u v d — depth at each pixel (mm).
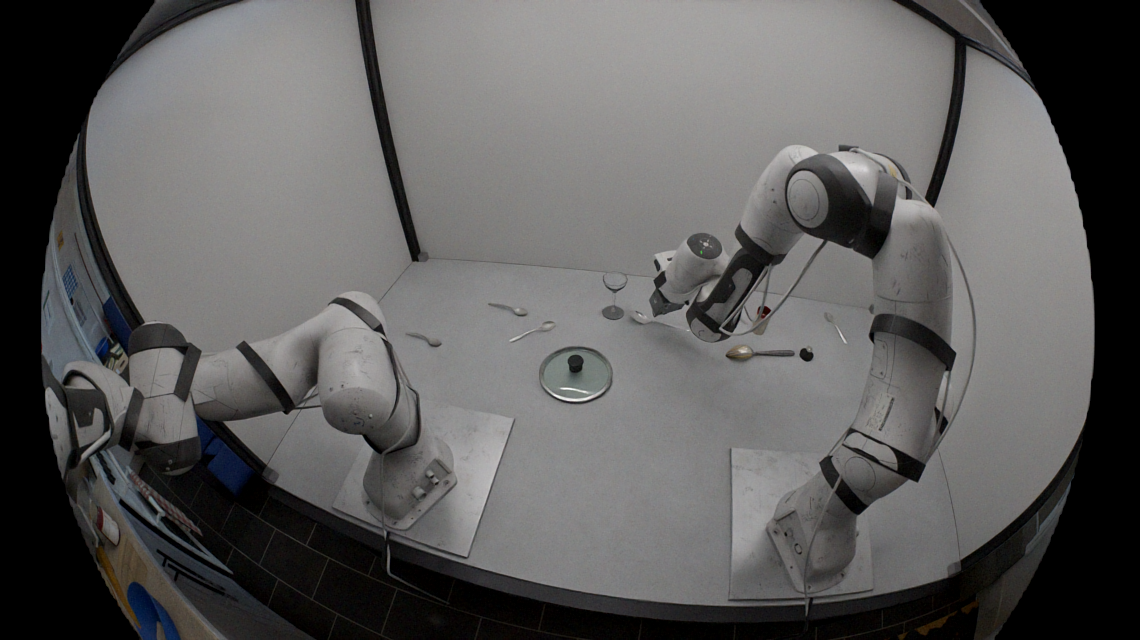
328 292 935
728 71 749
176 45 280
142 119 287
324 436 805
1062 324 256
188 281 502
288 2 507
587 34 761
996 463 436
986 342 544
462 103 939
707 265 716
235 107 508
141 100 262
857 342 974
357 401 428
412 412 608
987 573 641
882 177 331
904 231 304
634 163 977
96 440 141
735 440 782
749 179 926
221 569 902
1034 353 361
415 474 648
